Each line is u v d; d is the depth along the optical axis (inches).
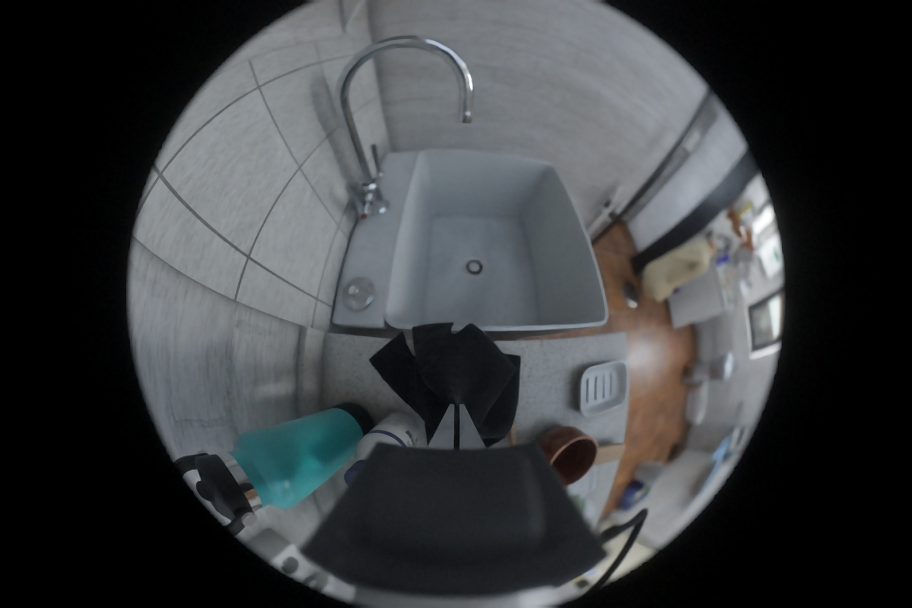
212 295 2.97
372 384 9.91
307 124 5.63
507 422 8.50
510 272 27.53
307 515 3.23
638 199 22.93
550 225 22.53
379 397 9.67
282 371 6.85
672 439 28.60
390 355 10.47
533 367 10.56
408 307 18.26
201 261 2.21
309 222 8.80
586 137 16.21
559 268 20.88
